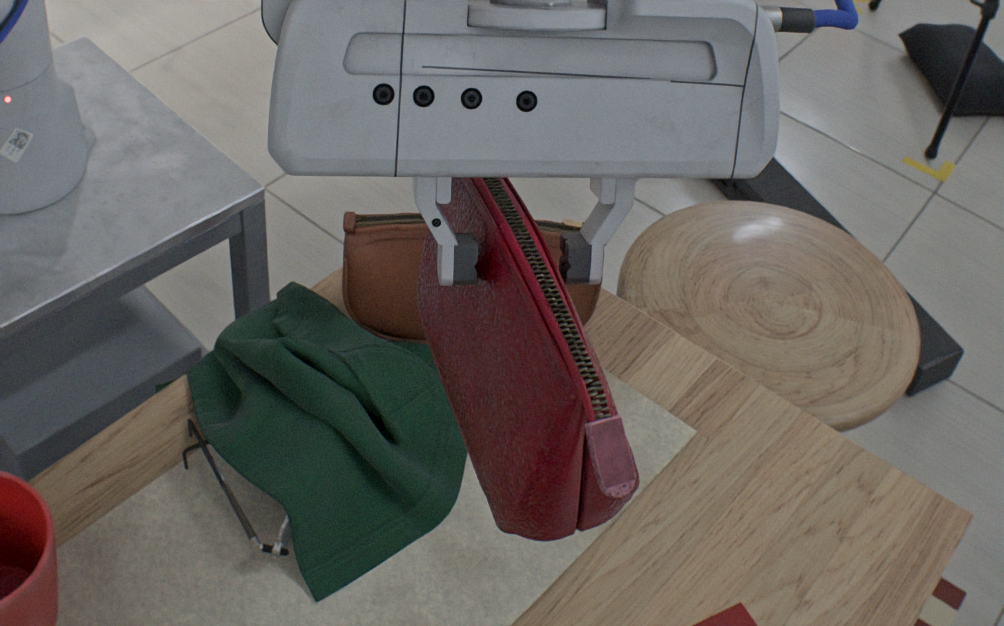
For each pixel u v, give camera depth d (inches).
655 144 17.03
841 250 46.15
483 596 28.08
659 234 46.07
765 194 76.17
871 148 86.28
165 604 26.95
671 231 46.27
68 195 44.26
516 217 17.69
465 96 16.54
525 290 16.60
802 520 30.71
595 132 16.89
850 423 38.98
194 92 84.59
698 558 29.55
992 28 104.11
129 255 41.93
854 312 43.25
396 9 16.17
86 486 29.62
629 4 16.24
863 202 80.83
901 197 81.68
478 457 17.93
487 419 17.56
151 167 46.10
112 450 30.70
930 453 62.50
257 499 29.84
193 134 48.07
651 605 28.29
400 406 31.98
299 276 70.27
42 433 47.12
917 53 95.34
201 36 90.81
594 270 17.73
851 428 39.19
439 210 17.37
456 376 18.81
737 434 33.12
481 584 28.36
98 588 27.05
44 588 23.88
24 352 50.64
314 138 16.43
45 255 41.46
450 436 32.08
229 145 79.92
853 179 82.94
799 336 42.01
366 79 16.35
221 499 29.71
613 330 36.21
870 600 28.63
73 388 49.32
